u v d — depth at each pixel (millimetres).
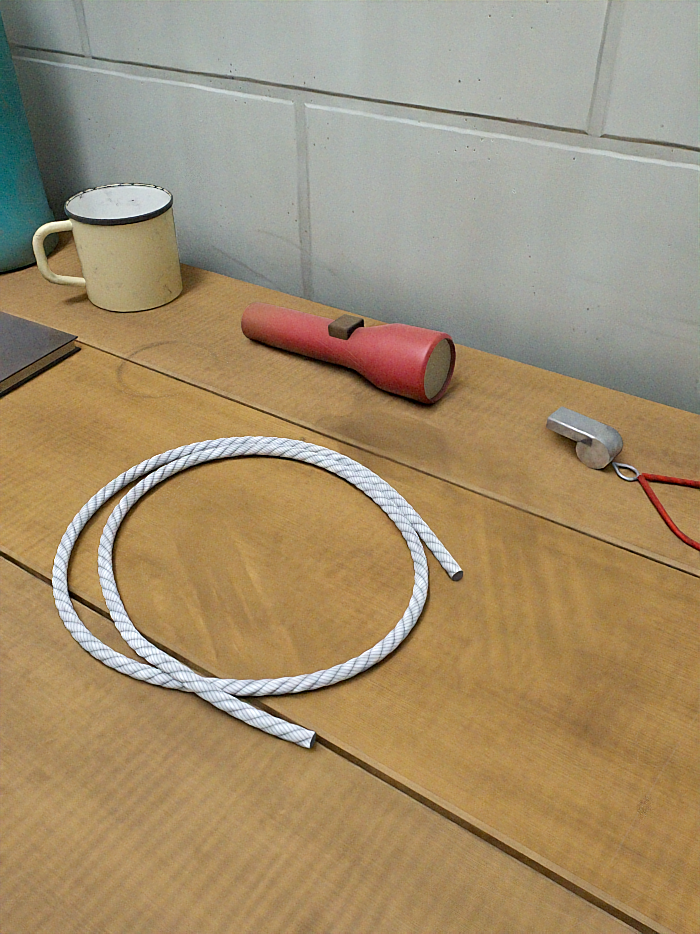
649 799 313
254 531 438
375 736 336
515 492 463
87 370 576
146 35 638
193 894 285
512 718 343
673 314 523
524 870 291
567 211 525
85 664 366
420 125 549
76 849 298
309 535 436
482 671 362
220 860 294
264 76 597
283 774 322
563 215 528
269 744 333
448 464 485
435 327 635
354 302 667
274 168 638
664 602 395
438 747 332
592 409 532
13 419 526
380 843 299
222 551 426
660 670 362
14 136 664
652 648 372
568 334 573
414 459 489
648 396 564
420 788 318
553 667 364
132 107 687
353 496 462
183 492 466
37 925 277
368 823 305
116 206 668
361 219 618
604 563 417
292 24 562
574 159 504
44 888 286
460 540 432
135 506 456
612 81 468
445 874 290
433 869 291
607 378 575
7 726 340
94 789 317
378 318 662
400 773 322
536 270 560
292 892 285
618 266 526
